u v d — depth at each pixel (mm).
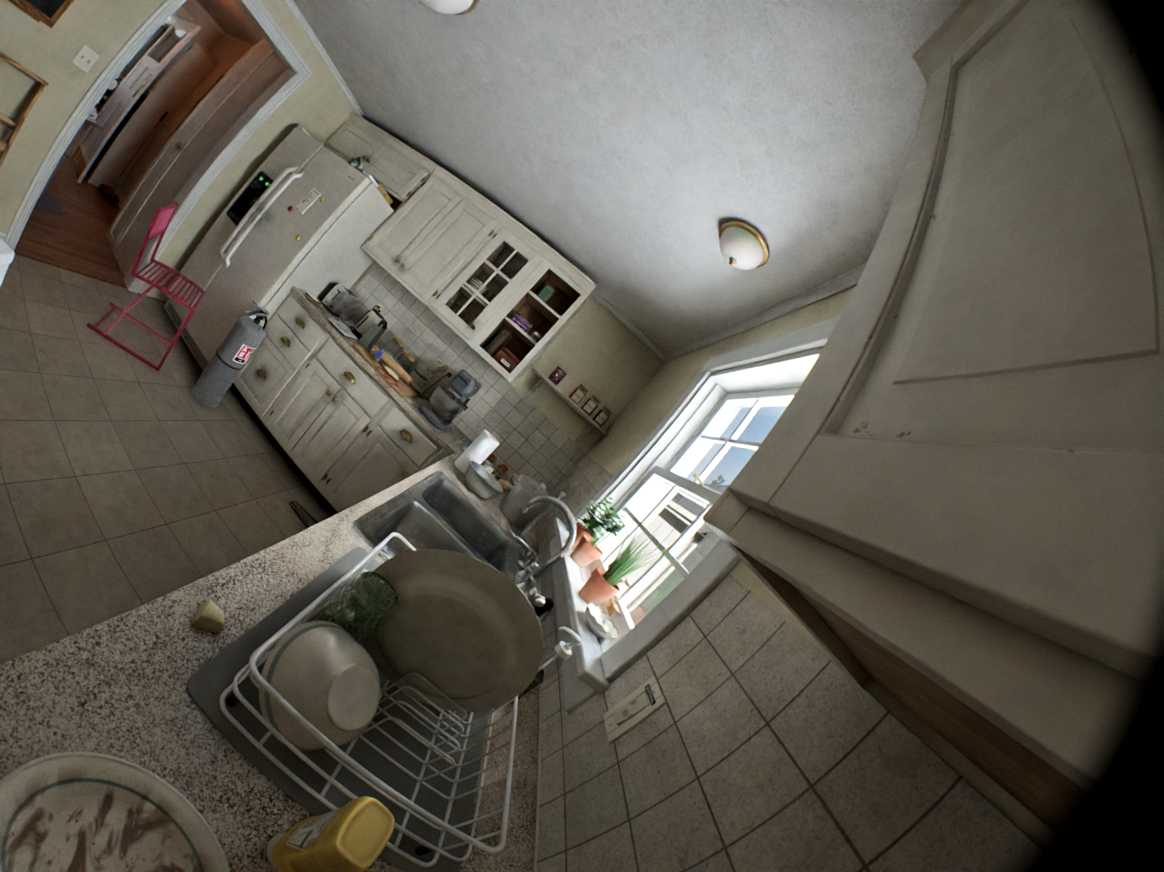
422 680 425
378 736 378
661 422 1563
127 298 2116
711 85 692
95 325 1624
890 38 261
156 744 191
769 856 125
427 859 239
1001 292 77
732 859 148
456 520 1544
